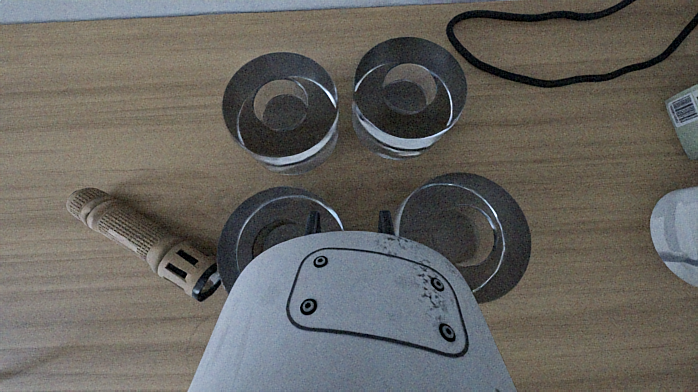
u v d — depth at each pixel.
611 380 0.201
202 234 0.226
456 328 0.054
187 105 0.253
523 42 0.268
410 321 0.052
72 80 0.259
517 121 0.249
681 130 0.241
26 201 0.233
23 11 0.267
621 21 0.273
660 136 0.245
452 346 0.050
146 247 0.197
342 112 0.251
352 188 0.235
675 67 0.261
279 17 0.275
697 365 0.203
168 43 0.268
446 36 0.270
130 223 0.204
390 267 0.062
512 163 0.240
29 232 0.227
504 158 0.241
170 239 0.202
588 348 0.206
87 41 0.269
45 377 0.202
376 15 0.276
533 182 0.236
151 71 0.261
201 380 0.052
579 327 0.210
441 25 0.273
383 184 0.236
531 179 0.236
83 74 0.261
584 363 0.204
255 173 0.238
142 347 0.207
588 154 0.241
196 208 0.231
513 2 0.279
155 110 0.252
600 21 0.273
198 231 0.227
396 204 0.232
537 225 0.227
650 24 0.272
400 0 0.279
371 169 0.239
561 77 0.259
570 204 0.231
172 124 0.249
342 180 0.236
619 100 0.253
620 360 0.204
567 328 0.209
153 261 0.192
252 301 0.061
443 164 0.240
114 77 0.260
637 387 0.200
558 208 0.231
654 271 0.219
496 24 0.273
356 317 0.051
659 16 0.275
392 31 0.271
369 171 0.238
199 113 0.251
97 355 0.206
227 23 0.274
